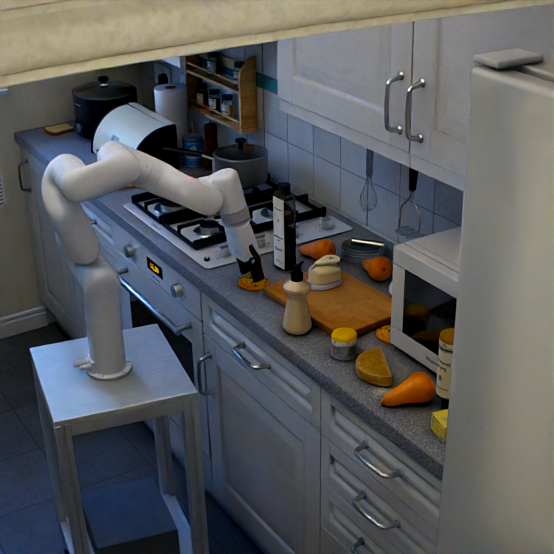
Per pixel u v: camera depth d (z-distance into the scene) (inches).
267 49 128.29
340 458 91.64
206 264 109.95
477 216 61.98
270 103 131.16
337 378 88.58
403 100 87.00
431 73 82.76
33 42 13.67
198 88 143.95
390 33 86.52
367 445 86.65
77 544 101.77
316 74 98.07
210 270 109.09
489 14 74.97
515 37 73.26
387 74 88.38
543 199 56.53
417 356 89.70
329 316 97.29
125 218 123.00
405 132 85.23
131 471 134.94
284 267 107.93
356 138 94.99
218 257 111.56
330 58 95.04
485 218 61.37
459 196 102.92
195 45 15.75
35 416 147.23
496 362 63.93
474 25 76.75
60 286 156.66
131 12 14.39
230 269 109.24
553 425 60.55
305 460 97.88
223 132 144.74
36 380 107.89
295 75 101.58
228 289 104.84
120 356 101.74
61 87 158.61
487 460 67.30
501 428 65.13
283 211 105.03
